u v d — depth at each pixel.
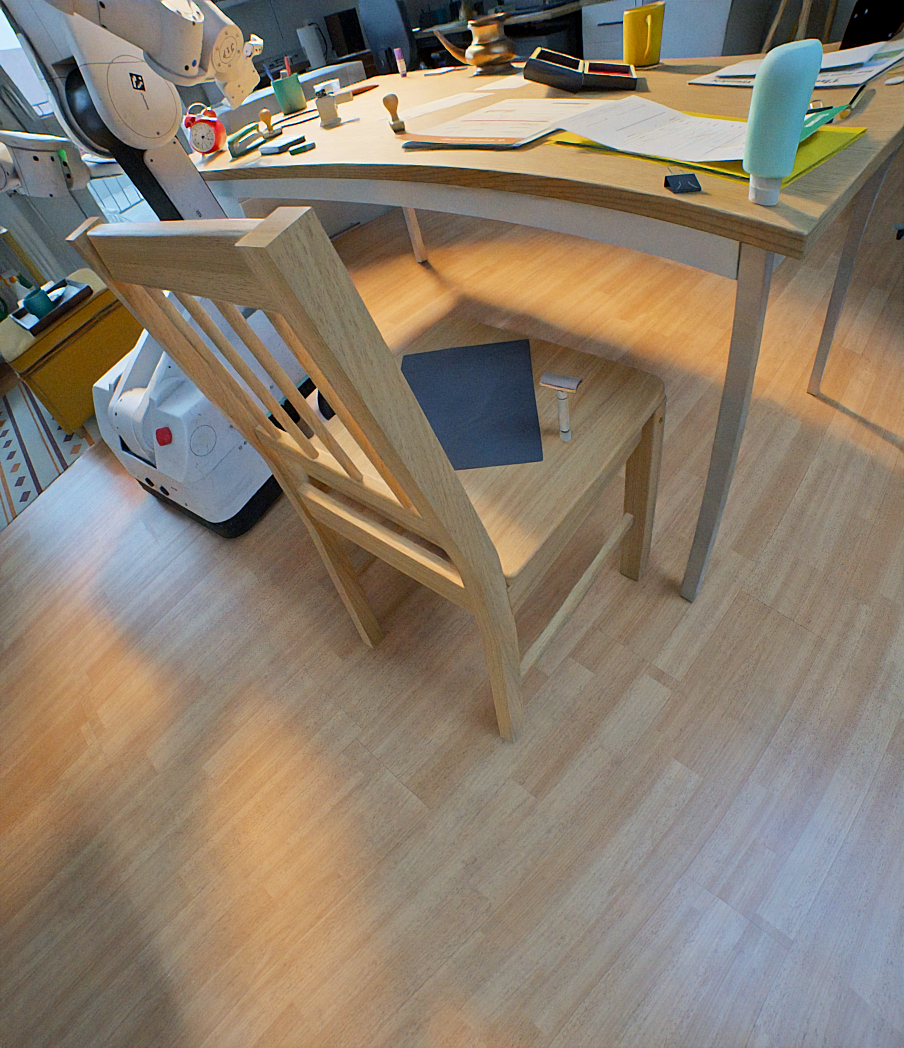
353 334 0.291
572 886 0.747
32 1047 0.719
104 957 0.769
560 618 0.819
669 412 1.296
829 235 1.744
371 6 2.423
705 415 1.270
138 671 1.135
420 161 0.637
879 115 0.528
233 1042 0.672
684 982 0.626
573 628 1.016
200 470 1.089
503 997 0.660
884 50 0.665
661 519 1.119
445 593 0.659
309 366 0.361
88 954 0.776
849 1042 0.563
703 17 2.198
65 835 0.915
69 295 1.648
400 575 1.160
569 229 0.617
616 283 1.691
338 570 0.888
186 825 0.902
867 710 0.791
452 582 0.614
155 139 0.837
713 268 0.520
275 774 0.944
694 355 1.410
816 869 0.672
